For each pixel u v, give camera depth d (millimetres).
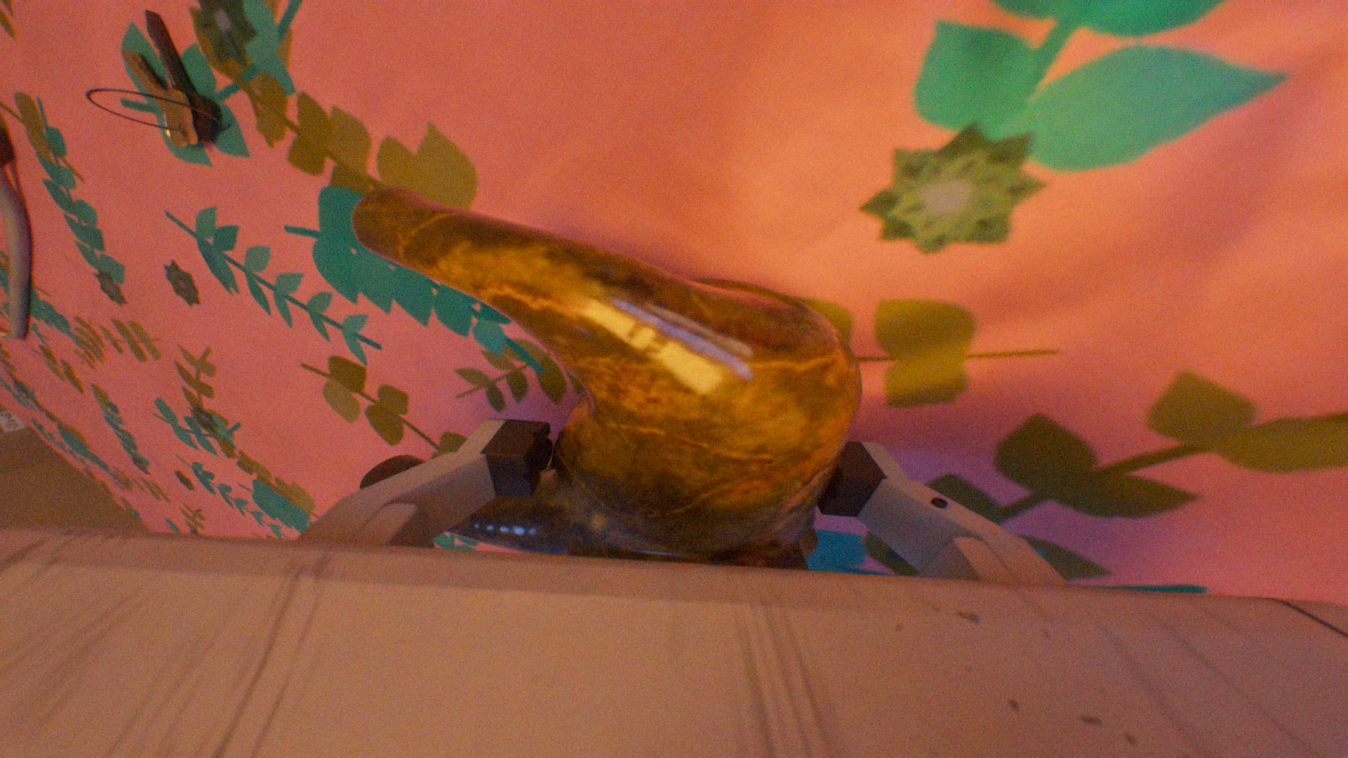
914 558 82
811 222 92
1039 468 96
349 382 195
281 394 226
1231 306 73
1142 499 91
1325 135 61
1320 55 59
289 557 51
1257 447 80
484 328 145
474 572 51
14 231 256
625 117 98
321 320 182
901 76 76
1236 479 83
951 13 71
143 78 151
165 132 167
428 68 111
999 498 103
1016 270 82
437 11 104
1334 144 62
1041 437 93
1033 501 100
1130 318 79
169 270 215
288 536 326
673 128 95
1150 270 75
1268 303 71
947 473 105
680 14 85
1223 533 88
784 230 95
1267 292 71
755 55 83
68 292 282
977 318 88
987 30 70
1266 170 65
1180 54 63
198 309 221
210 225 183
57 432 488
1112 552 98
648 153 99
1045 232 78
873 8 74
